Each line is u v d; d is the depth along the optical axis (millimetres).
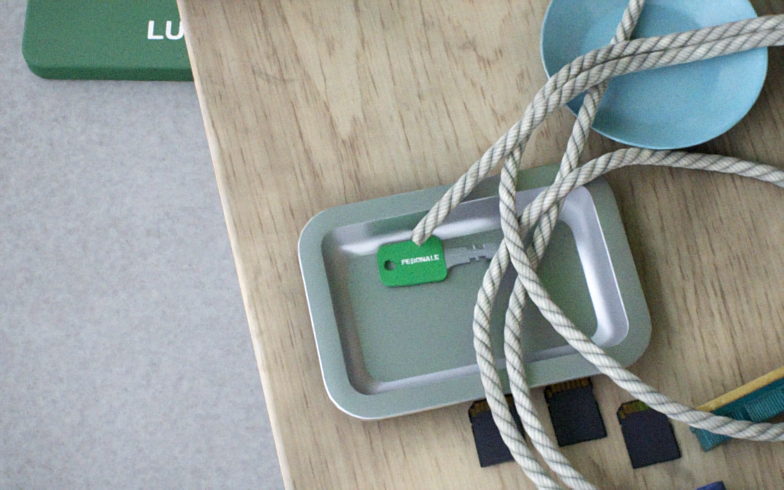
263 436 1596
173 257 1679
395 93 791
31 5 1769
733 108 770
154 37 1750
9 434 1599
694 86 787
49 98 1759
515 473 710
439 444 716
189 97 1759
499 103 788
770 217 761
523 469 689
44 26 1757
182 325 1647
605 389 726
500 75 795
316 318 720
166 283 1666
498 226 757
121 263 1676
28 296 1661
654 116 780
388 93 791
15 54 1783
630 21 792
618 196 767
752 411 708
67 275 1671
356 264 749
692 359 732
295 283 749
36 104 1756
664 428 716
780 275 749
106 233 1691
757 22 774
